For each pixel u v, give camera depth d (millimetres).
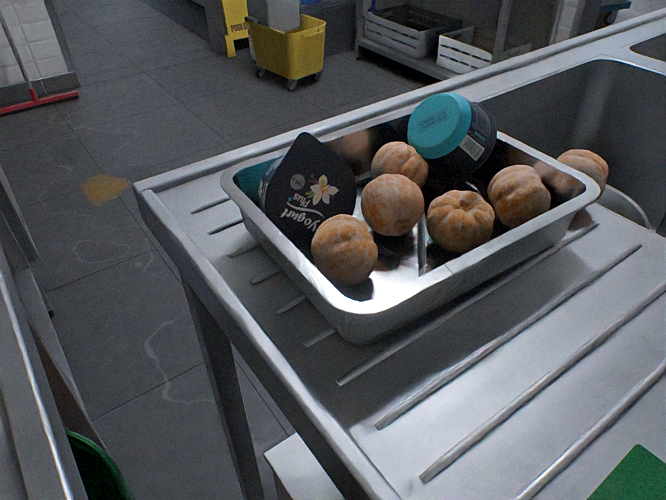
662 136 965
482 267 471
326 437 374
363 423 392
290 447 907
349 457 360
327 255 460
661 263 529
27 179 2313
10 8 2727
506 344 449
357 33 3312
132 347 1558
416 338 454
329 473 400
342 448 366
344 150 617
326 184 522
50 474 351
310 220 526
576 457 369
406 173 568
